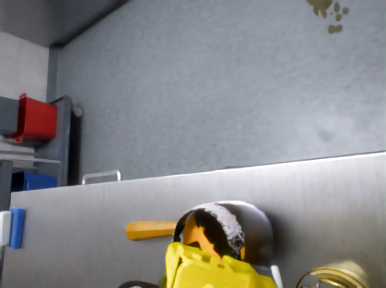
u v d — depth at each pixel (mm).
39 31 2474
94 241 591
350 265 302
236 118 1471
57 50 2825
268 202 367
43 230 733
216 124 1545
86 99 2419
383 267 284
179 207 459
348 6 1194
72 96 2576
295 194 347
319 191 330
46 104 2305
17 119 2176
